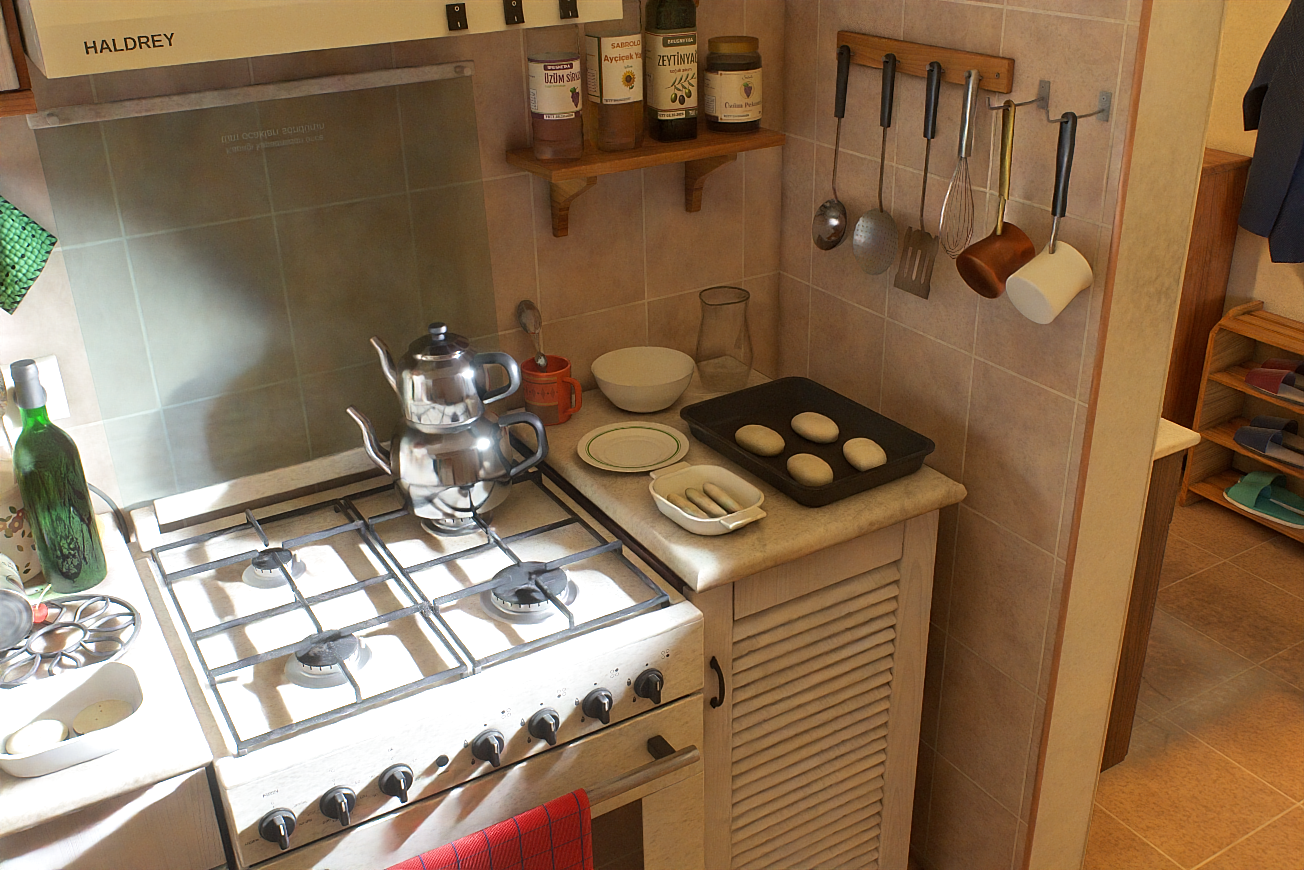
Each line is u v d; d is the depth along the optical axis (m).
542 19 1.330
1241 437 3.290
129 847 1.312
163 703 1.345
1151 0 1.441
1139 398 1.716
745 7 1.997
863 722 1.901
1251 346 3.379
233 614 1.591
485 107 1.831
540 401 1.945
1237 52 3.226
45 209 1.574
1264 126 3.117
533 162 1.798
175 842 1.339
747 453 1.774
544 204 1.940
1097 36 1.516
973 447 1.895
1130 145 1.515
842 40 1.909
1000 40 1.652
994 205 1.736
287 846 1.323
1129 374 1.684
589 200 1.978
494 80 1.823
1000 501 1.872
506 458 1.737
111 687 1.352
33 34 1.128
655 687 1.523
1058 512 1.771
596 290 2.047
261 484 1.791
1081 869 2.127
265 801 1.320
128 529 1.783
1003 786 2.029
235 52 1.182
